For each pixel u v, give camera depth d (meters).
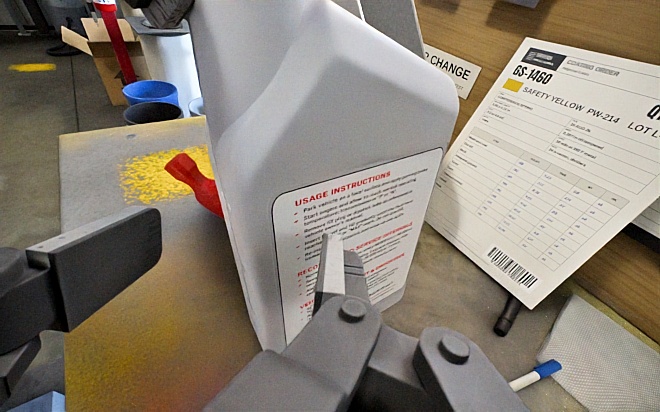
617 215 0.288
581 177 0.310
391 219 0.179
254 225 0.120
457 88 0.457
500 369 0.299
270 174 0.110
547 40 0.346
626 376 0.307
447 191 0.422
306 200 0.129
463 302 0.352
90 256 0.070
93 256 0.071
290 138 0.106
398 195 0.169
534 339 0.330
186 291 0.309
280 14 0.090
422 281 0.366
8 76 2.320
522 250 0.348
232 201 0.121
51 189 1.520
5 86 2.202
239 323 0.293
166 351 0.264
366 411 0.051
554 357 0.310
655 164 0.271
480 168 0.389
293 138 0.107
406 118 0.136
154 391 0.241
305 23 0.096
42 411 0.691
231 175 0.108
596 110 0.304
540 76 0.343
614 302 0.371
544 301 0.372
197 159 0.481
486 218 0.380
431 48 0.473
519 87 0.359
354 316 0.051
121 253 0.080
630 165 0.283
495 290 0.373
